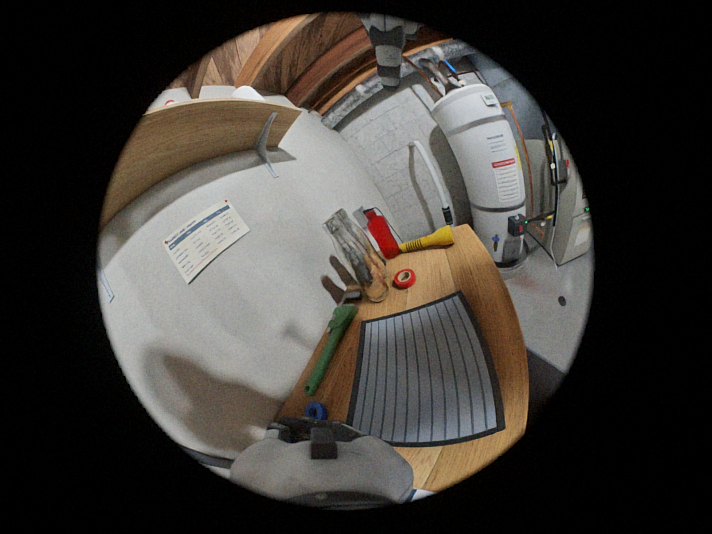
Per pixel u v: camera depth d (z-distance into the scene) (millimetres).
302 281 379
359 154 1080
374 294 327
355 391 151
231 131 159
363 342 232
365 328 260
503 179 305
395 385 131
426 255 369
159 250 91
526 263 436
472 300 179
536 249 362
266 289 291
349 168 861
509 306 107
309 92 435
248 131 206
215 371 127
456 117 274
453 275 253
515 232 366
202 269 178
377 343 214
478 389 54
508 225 424
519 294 403
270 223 336
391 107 621
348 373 222
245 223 277
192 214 163
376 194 1167
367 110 713
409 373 137
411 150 861
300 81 346
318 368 245
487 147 266
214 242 207
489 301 148
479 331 110
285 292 329
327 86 531
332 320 361
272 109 182
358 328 317
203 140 109
